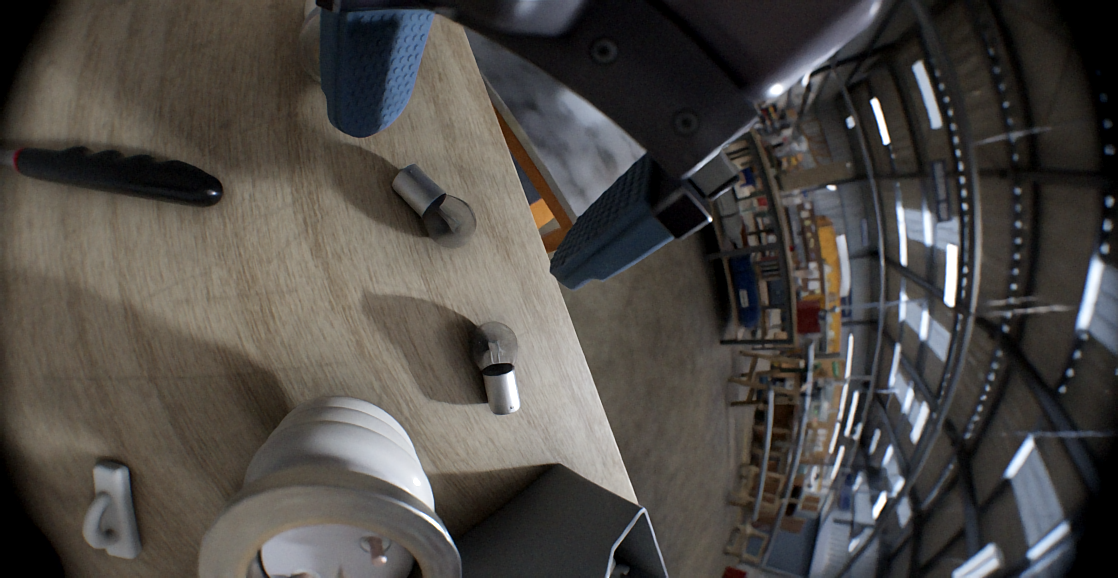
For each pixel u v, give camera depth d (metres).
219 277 0.051
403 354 0.100
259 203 0.062
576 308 1.134
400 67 0.065
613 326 1.276
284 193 0.070
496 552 0.084
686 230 0.056
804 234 4.508
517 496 0.120
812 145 6.935
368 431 0.051
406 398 0.098
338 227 0.086
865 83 3.471
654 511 1.449
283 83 0.062
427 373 0.106
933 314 3.103
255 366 0.058
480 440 0.116
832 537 4.327
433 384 0.107
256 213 0.062
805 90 4.269
